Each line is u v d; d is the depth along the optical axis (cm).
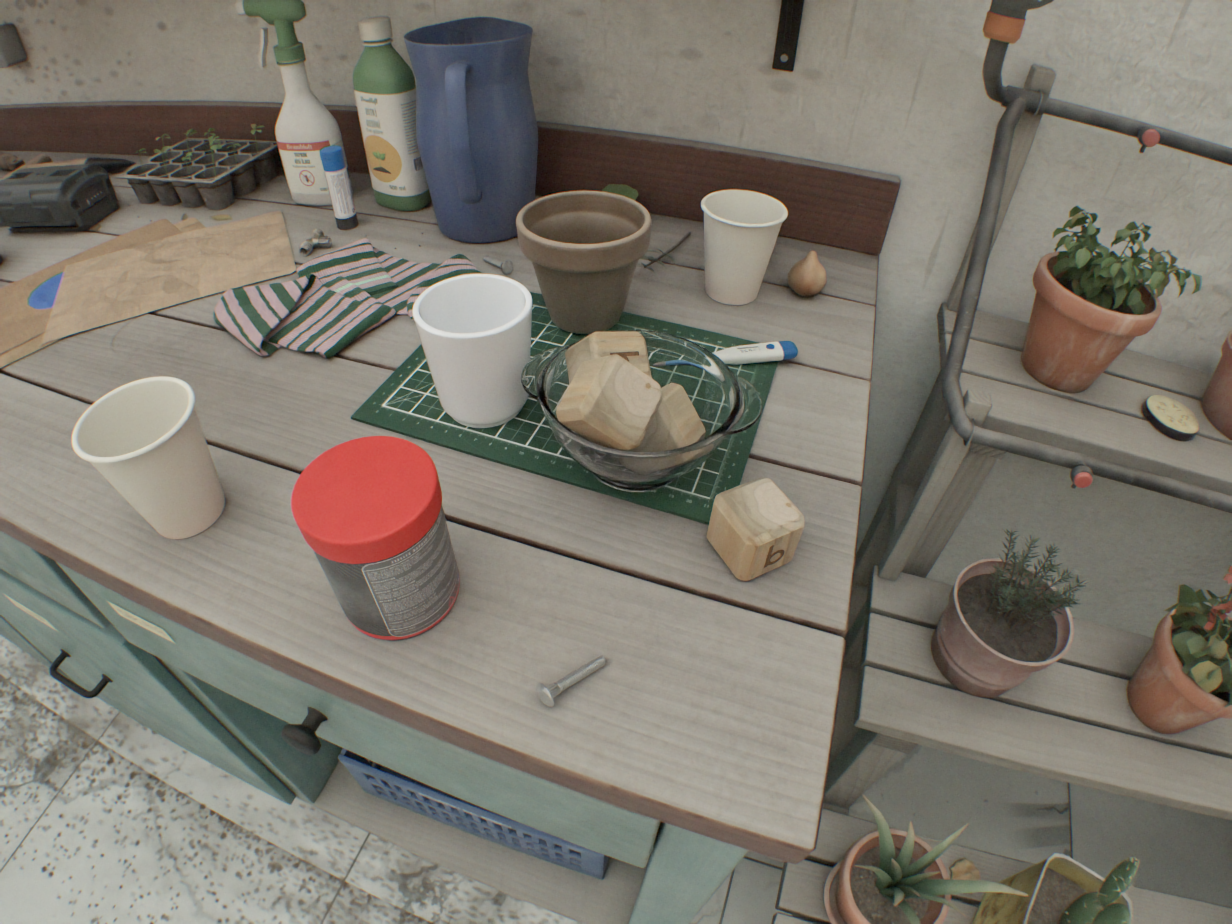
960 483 65.8
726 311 62.6
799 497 45.8
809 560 42.0
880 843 62.7
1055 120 57.2
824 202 69.6
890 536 83.8
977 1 53.1
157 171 81.0
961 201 66.2
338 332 57.6
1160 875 96.7
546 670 36.5
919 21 56.2
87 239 76.0
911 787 111.6
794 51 61.6
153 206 82.2
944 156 63.8
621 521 44.2
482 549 42.4
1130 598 93.3
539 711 34.8
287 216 78.0
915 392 84.1
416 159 73.9
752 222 62.7
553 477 46.6
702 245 72.2
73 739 113.1
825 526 44.0
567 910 88.2
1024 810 107.4
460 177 61.7
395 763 48.4
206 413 51.6
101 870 97.1
